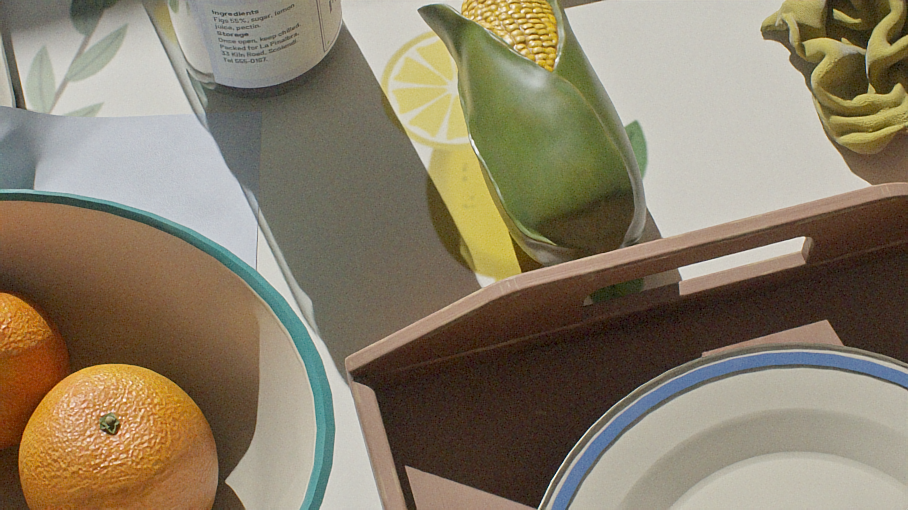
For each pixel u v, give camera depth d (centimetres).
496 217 69.1
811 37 71.5
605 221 63.3
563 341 65.1
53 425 56.7
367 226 69.0
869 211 62.6
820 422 60.9
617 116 66.0
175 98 72.5
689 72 72.5
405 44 73.6
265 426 60.0
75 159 71.0
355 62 73.2
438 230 68.8
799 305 65.8
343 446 64.1
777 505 60.0
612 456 60.0
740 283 65.0
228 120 71.8
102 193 70.1
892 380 61.0
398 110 71.9
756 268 65.2
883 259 66.7
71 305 63.8
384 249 68.4
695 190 69.5
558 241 63.5
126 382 57.8
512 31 66.9
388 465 61.0
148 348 63.6
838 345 61.6
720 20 73.9
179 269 60.9
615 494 59.5
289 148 71.0
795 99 71.6
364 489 63.2
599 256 61.2
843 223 62.8
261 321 59.2
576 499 59.2
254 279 59.0
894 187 62.5
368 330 66.6
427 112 71.8
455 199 69.5
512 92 65.2
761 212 68.8
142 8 75.1
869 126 69.1
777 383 61.3
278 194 69.9
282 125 71.6
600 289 67.2
